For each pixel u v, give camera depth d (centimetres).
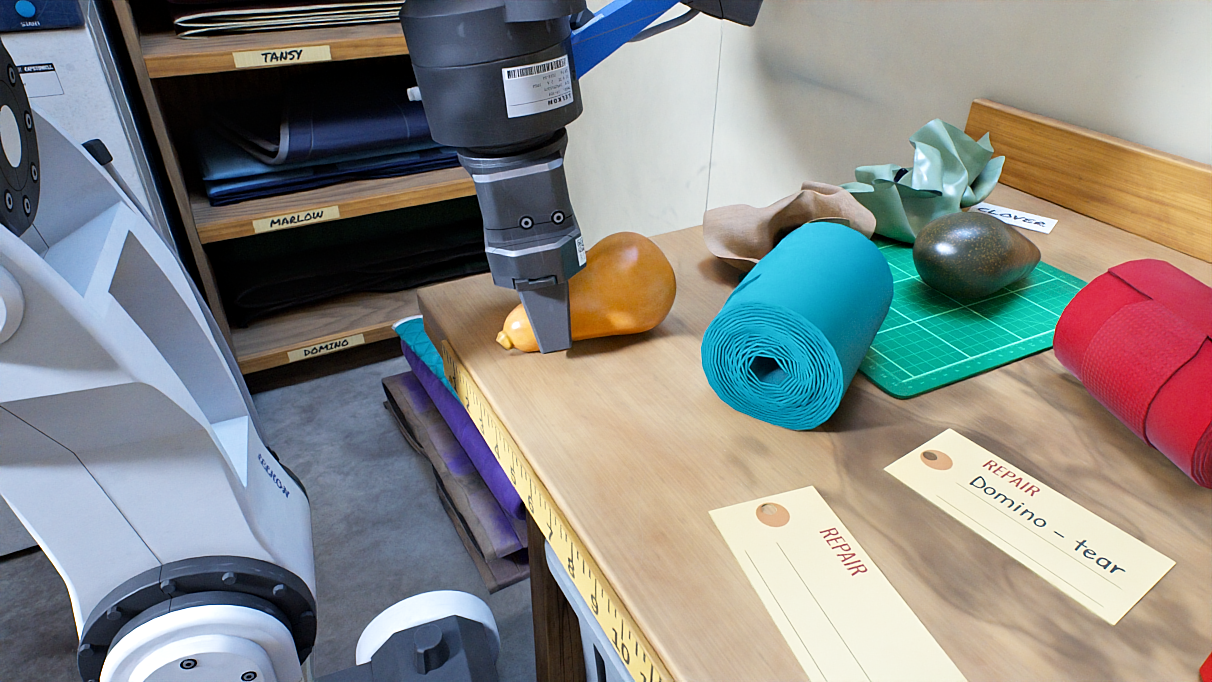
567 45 40.4
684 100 125.1
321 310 186.7
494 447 46.4
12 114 39.0
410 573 134.8
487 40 37.4
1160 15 62.7
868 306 44.1
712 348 43.7
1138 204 66.1
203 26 145.6
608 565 35.6
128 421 41.9
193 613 47.5
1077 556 36.3
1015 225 68.3
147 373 40.0
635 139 142.2
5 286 34.3
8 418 38.6
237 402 54.9
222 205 159.2
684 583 34.8
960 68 79.8
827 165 100.2
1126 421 42.9
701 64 118.6
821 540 36.9
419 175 175.7
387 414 172.2
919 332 52.5
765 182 112.2
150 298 49.0
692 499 39.3
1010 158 75.4
